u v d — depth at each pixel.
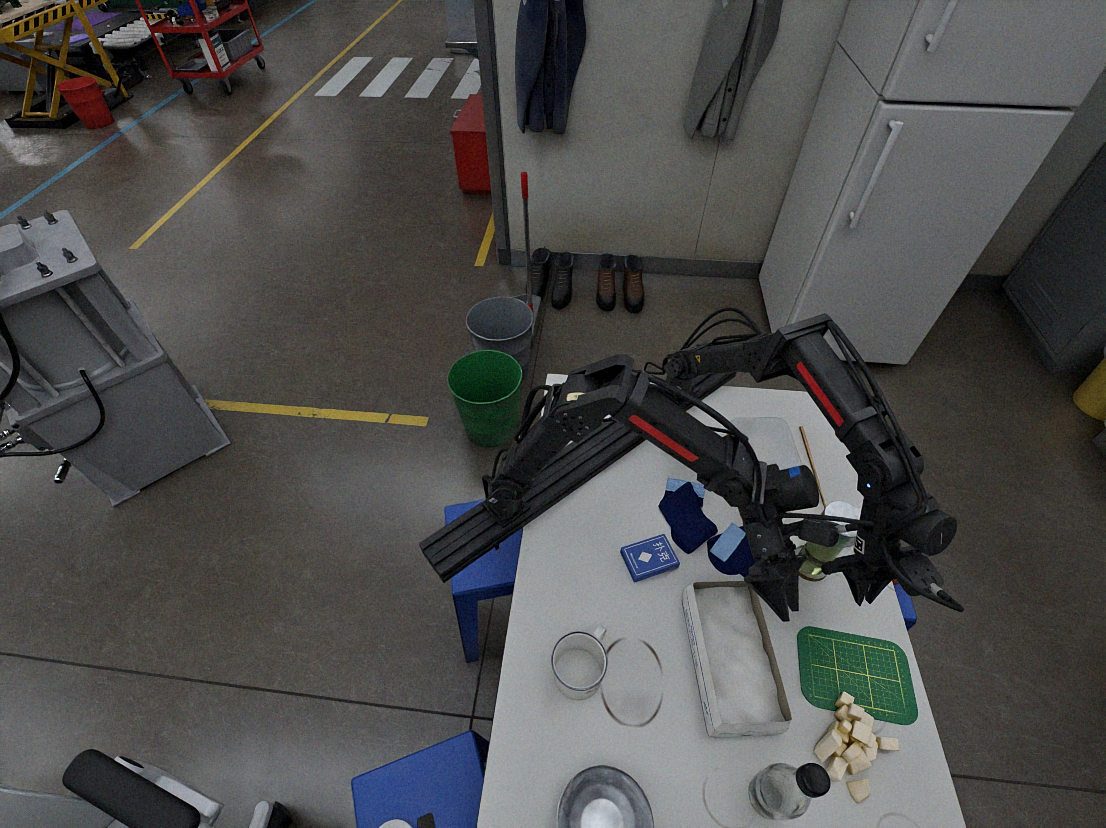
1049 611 1.689
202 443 2.101
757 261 2.761
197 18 4.203
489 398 2.246
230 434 2.215
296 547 1.881
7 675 1.619
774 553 0.804
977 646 1.627
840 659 0.915
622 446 1.168
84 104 4.133
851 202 1.838
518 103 2.231
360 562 1.841
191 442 2.067
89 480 2.078
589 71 2.197
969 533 1.869
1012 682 1.559
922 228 1.877
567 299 2.688
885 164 1.733
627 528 1.086
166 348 2.562
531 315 2.223
